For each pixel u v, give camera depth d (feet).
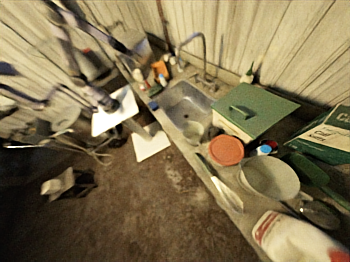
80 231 5.155
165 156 5.585
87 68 4.428
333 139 1.301
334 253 0.815
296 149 1.713
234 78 2.492
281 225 1.150
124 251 4.293
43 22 3.896
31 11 3.707
